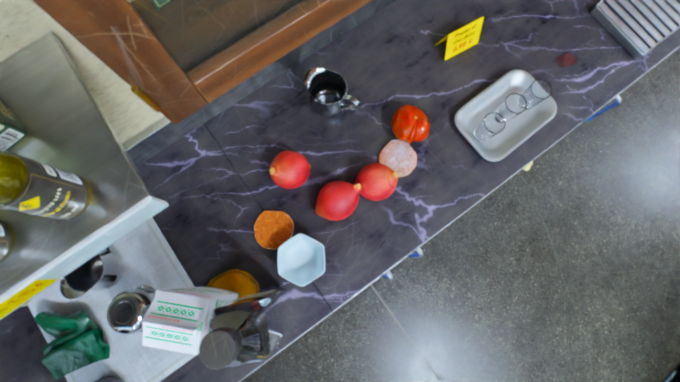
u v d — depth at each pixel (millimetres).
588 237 1573
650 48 735
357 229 677
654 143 1665
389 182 625
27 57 373
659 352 1475
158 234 670
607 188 1619
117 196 343
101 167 349
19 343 632
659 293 1525
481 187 695
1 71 370
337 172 700
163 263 659
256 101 729
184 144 710
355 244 672
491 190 694
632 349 1478
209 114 703
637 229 1581
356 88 736
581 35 765
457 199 690
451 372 1459
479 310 1509
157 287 650
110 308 566
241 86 690
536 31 766
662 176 1632
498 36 763
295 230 677
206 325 464
